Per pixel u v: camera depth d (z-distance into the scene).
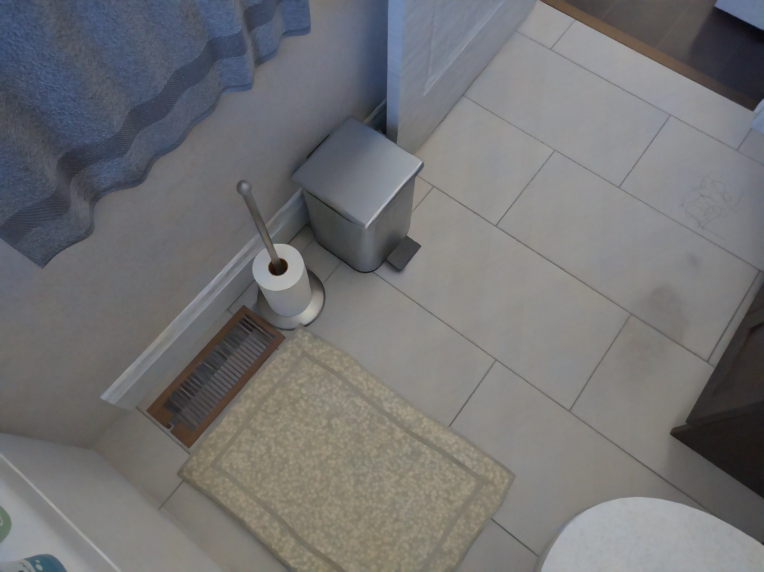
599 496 1.232
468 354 1.349
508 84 1.654
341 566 1.165
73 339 0.989
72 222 0.681
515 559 1.185
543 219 1.487
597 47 1.706
